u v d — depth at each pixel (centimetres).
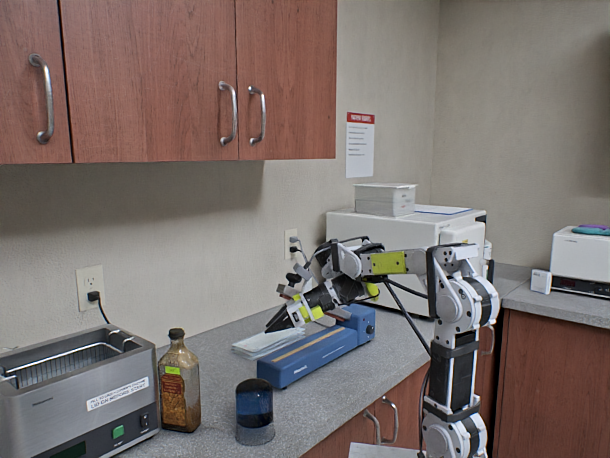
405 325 157.7
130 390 88.8
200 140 105.2
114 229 125.1
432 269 72.6
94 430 84.1
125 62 89.9
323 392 113.7
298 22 124.6
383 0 208.5
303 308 91.6
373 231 169.0
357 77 200.6
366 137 210.7
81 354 99.1
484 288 71.0
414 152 247.5
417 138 248.2
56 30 79.9
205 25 102.6
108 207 123.1
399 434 139.9
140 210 130.3
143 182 129.9
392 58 219.9
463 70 245.8
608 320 164.6
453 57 248.2
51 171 111.3
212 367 127.0
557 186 224.8
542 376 185.7
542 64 221.6
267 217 169.0
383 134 222.0
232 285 160.0
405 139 238.6
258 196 164.3
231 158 112.7
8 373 88.7
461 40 244.3
